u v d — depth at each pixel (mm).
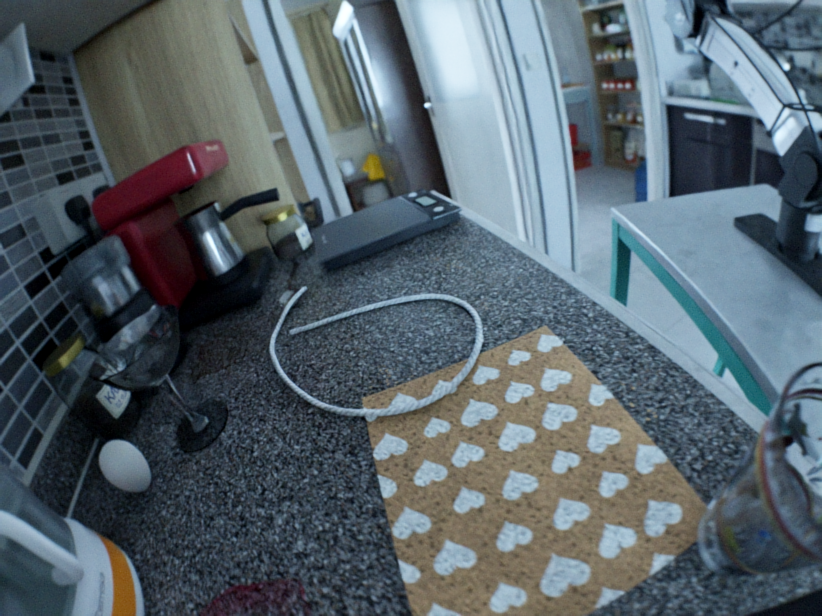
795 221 198
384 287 408
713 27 218
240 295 459
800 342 153
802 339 154
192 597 130
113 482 183
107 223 360
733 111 1021
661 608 77
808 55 624
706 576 78
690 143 1412
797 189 180
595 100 3237
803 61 682
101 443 276
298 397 284
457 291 359
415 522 164
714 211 356
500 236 439
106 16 326
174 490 212
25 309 244
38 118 289
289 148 1110
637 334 231
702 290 253
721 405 151
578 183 2956
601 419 183
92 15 294
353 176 3368
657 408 174
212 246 465
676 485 126
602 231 2101
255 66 949
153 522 184
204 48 466
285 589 138
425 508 170
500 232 447
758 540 50
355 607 125
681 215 374
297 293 429
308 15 2853
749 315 204
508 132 1580
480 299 336
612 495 139
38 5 174
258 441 248
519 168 1501
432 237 493
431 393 248
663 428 160
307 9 2772
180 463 238
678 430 154
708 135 1264
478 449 196
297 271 528
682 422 157
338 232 553
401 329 330
